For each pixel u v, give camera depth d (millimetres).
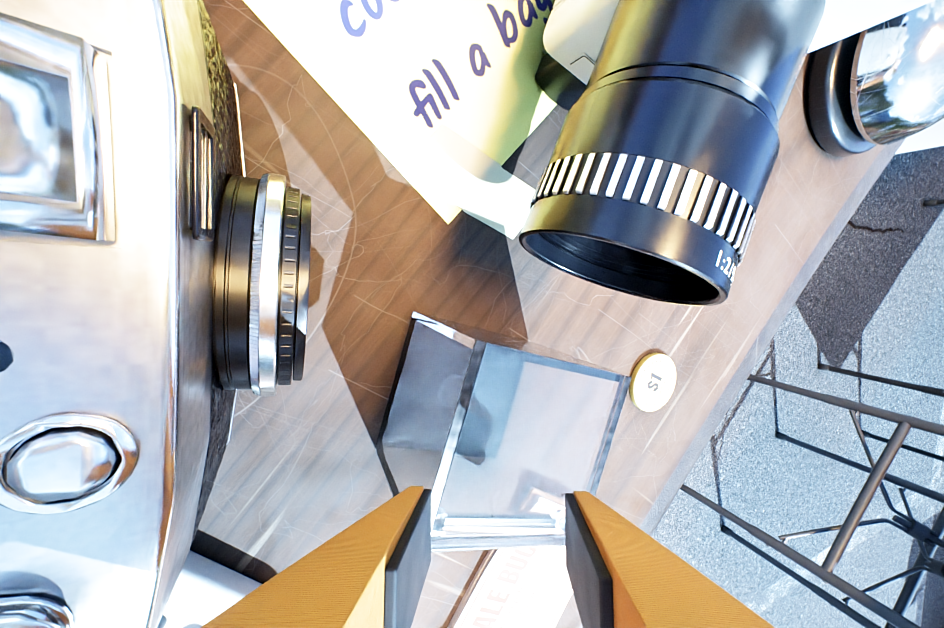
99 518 54
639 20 88
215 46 83
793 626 2042
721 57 79
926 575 2718
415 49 133
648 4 87
